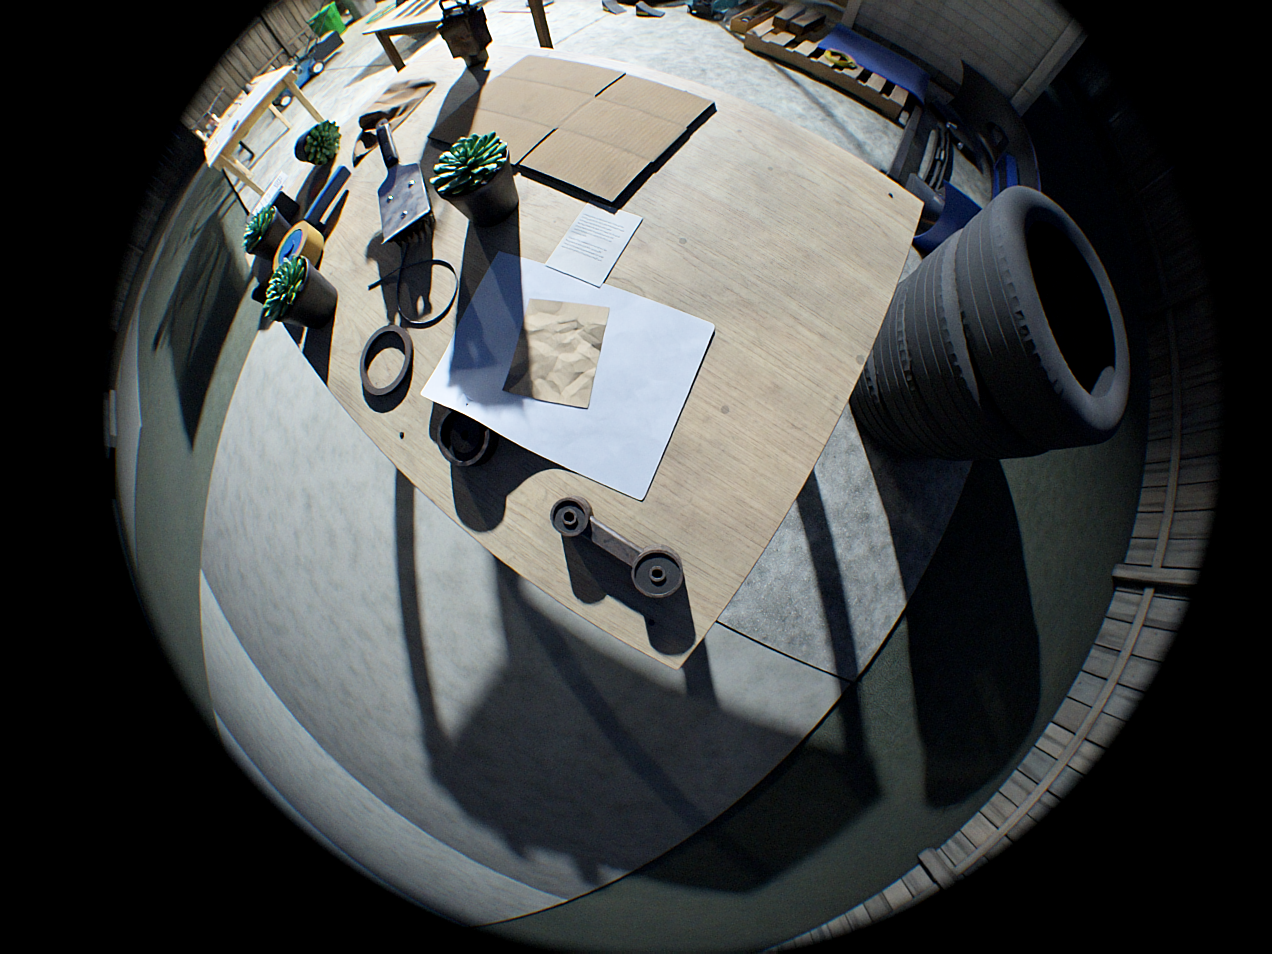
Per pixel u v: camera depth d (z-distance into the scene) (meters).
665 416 0.409
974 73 1.181
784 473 0.400
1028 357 0.467
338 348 0.426
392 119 0.512
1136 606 0.727
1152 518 0.899
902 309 0.879
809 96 1.499
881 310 0.433
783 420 0.410
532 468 0.400
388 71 1.675
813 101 1.491
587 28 1.637
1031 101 1.123
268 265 0.461
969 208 0.957
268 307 0.339
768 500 0.395
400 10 0.728
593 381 0.415
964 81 1.292
